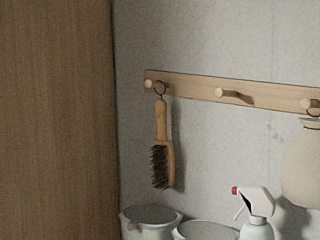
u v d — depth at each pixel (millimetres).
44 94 1173
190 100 1206
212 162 1200
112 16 1307
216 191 1209
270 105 1062
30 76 1138
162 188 1313
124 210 1256
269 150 1102
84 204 1310
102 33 1278
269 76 1069
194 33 1164
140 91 1297
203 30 1147
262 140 1108
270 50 1057
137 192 1371
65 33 1194
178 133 1247
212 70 1153
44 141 1191
